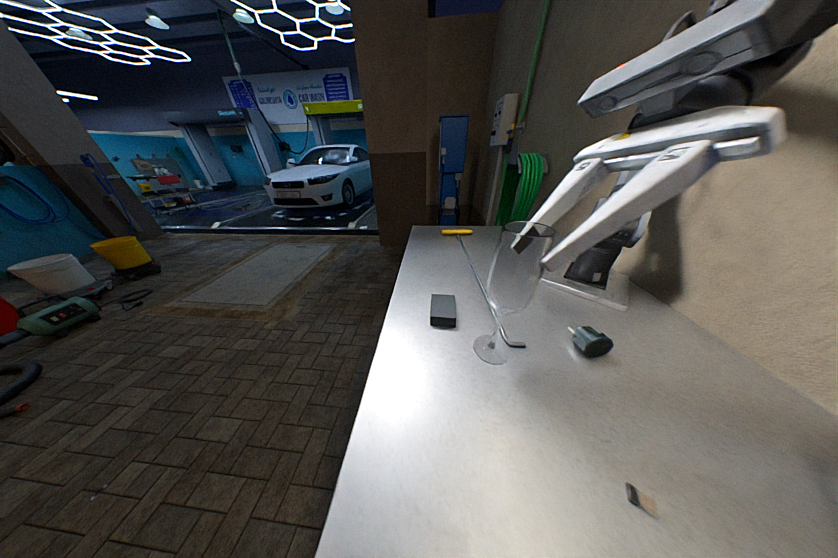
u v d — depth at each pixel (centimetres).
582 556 15.9
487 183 182.9
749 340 30.8
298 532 71.2
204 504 77.6
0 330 154.0
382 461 21.2
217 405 108.8
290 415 103.5
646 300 41.9
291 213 468.5
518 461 20.9
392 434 23.2
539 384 27.6
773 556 15.7
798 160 27.1
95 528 73.3
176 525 73.3
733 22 12.4
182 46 707.1
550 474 20.0
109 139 713.5
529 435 22.7
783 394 25.6
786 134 28.1
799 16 11.6
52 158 256.1
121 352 141.1
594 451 21.4
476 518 17.7
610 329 35.6
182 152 921.4
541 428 23.3
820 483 18.9
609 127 56.6
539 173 85.6
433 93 194.6
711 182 35.5
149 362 133.4
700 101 16.4
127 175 757.8
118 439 96.7
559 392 26.6
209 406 108.4
